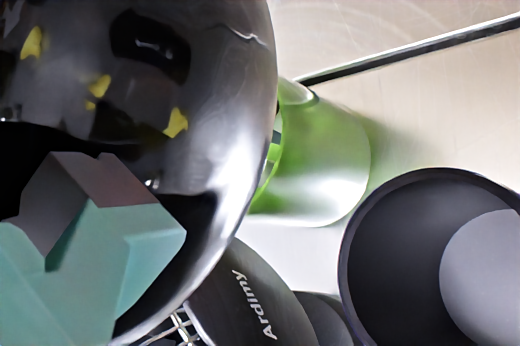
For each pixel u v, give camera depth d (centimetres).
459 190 30.6
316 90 43.9
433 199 31.8
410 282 34.3
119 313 9.7
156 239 8.5
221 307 27.4
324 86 43.5
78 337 5.7
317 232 42.4
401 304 33.0
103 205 8.2
